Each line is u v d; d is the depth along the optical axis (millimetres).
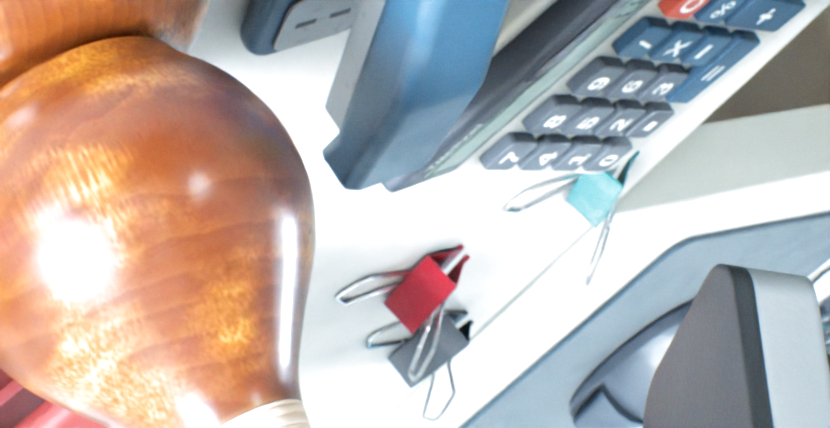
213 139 405
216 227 400
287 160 419
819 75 1589
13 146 404
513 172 729
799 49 1599
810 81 1595
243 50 539
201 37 521
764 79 1623
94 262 394
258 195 407
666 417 169
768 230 975
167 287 397
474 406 988
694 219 904
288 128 597
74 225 394
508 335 910
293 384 414
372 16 488
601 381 1025
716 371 159
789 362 154
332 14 524
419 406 936
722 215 922
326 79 581
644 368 1006
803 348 155
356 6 527
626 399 1017
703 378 161
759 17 665
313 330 765
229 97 415
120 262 395
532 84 602
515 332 912
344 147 506
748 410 151
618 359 1014
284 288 413
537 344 949
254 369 406
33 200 397
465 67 481
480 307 851
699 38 653
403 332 826
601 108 663
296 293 418
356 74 502
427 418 810
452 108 494
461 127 599
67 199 395
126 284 395
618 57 645
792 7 674
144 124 401
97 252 394
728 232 946
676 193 871
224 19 519
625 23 623
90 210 394
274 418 406
